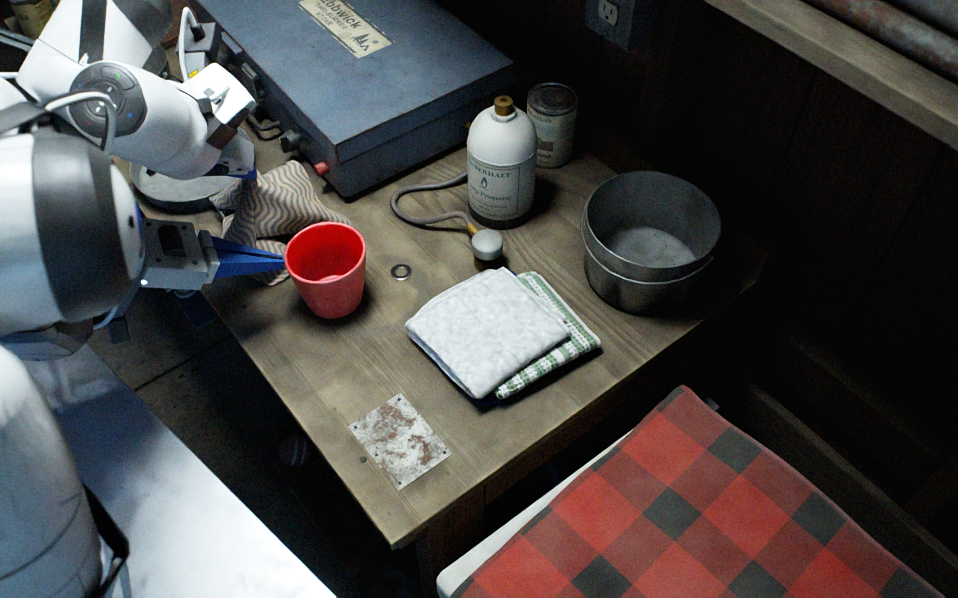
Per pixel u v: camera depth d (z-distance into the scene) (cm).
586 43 138.4
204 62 92.9
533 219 125.2
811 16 60.1
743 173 123.9
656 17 109.7
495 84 129.2
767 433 132.8
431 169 132.3
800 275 125.0
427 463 100.5
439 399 106.1
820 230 117.2
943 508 117.6
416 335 108.9
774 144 116.1
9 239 41.2
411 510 96.9
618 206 119.3
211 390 202.4
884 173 103.7
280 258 107.0
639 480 89.8
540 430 103.1
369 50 131.1
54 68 76.9
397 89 124.9
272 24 136.3
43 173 42.2
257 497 184.9
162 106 76.8
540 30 146.5
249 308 115.7
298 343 111.8
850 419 124.8
